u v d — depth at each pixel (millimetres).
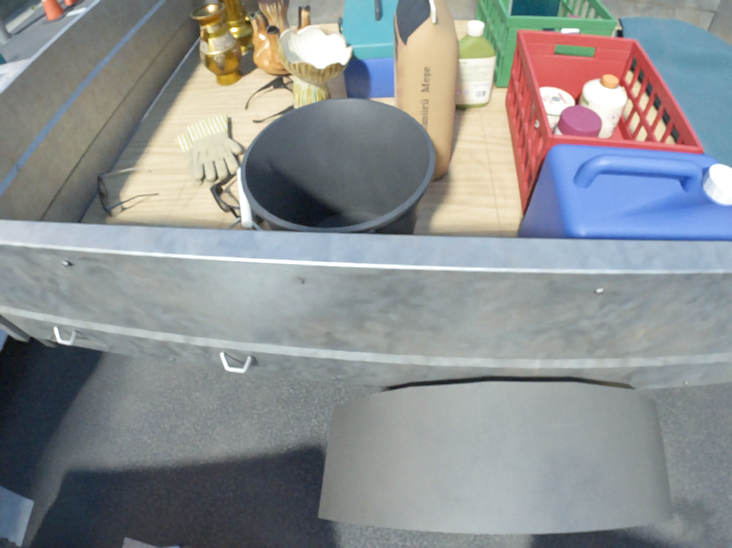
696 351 489
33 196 825
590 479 458
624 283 359
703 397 964
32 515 960
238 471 1036
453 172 940
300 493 987
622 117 936
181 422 1136
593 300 389
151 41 1236
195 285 465
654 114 998
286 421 1115
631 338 468
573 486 455
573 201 521
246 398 1169
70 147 932
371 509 545
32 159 817
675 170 474
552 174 577
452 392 581
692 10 1199
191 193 996
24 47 3324
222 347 624
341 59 995
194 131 1116
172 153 1107
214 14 1112
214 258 393
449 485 501
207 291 472
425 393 600
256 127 1132
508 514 449
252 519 952
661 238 470
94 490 1014
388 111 687
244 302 482
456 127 1039
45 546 902
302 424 1105
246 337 595
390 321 473
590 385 546
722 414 919
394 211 539
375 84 1112
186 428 1124
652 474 491
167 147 1127
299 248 388
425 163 630
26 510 968
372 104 697
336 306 458
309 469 1025
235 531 934
